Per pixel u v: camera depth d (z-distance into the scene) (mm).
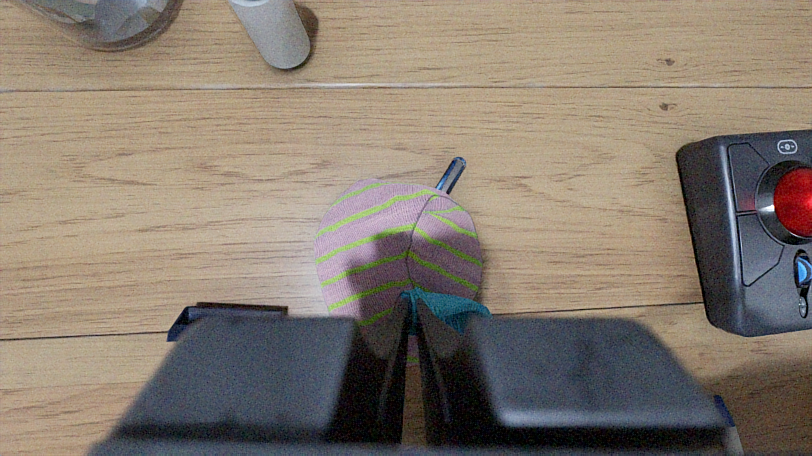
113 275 169
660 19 210
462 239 168
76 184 174
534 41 202
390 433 58
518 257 184
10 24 182
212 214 176
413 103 192
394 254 154
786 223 163
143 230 173
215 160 180
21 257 167
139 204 174
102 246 170
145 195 175
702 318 186
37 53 181
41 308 165
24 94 178
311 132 185
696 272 190
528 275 183
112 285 168
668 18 211
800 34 216
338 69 191
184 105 183
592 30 206
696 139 201
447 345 68
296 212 179
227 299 171
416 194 147
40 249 168
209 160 180
